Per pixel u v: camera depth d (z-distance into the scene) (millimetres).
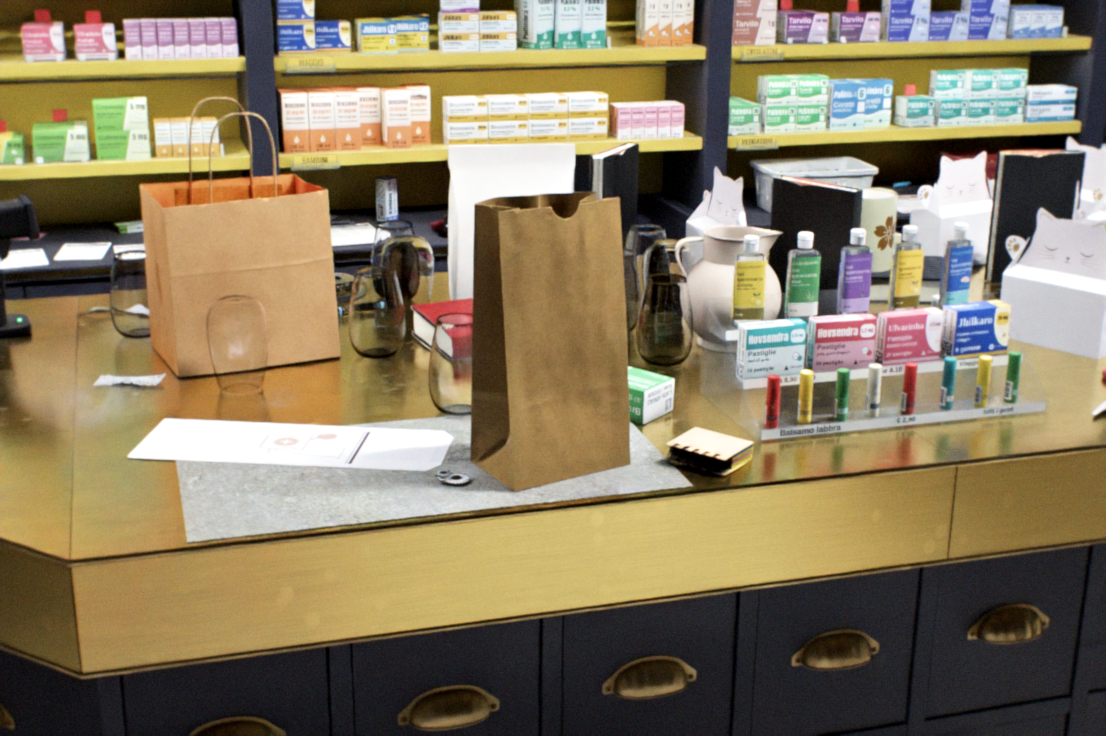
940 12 3959
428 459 1710
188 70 3386
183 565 1489
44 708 1603
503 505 1589
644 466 1698
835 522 1702
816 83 3868
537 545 1599
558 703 1707
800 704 1814
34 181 3628
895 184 4198
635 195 2512
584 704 1723
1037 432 1819
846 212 2142
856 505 1704
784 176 2232
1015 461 1750
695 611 1727
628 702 1740
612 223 1631
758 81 3883
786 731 1821
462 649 1652
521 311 1588
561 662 1691
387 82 3802
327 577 1539
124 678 1546
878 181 4303
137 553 1470
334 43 3512
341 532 1525
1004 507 1767
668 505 1631
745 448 1703
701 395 1937
